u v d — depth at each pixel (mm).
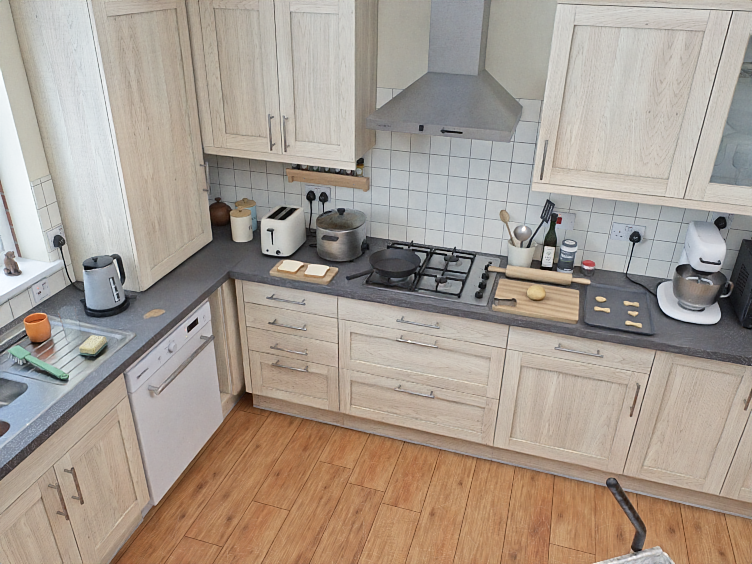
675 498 2934
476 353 2826
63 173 2607
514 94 2833
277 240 3064
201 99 2946
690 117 2365
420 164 3107
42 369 2270
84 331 2499
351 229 3002
